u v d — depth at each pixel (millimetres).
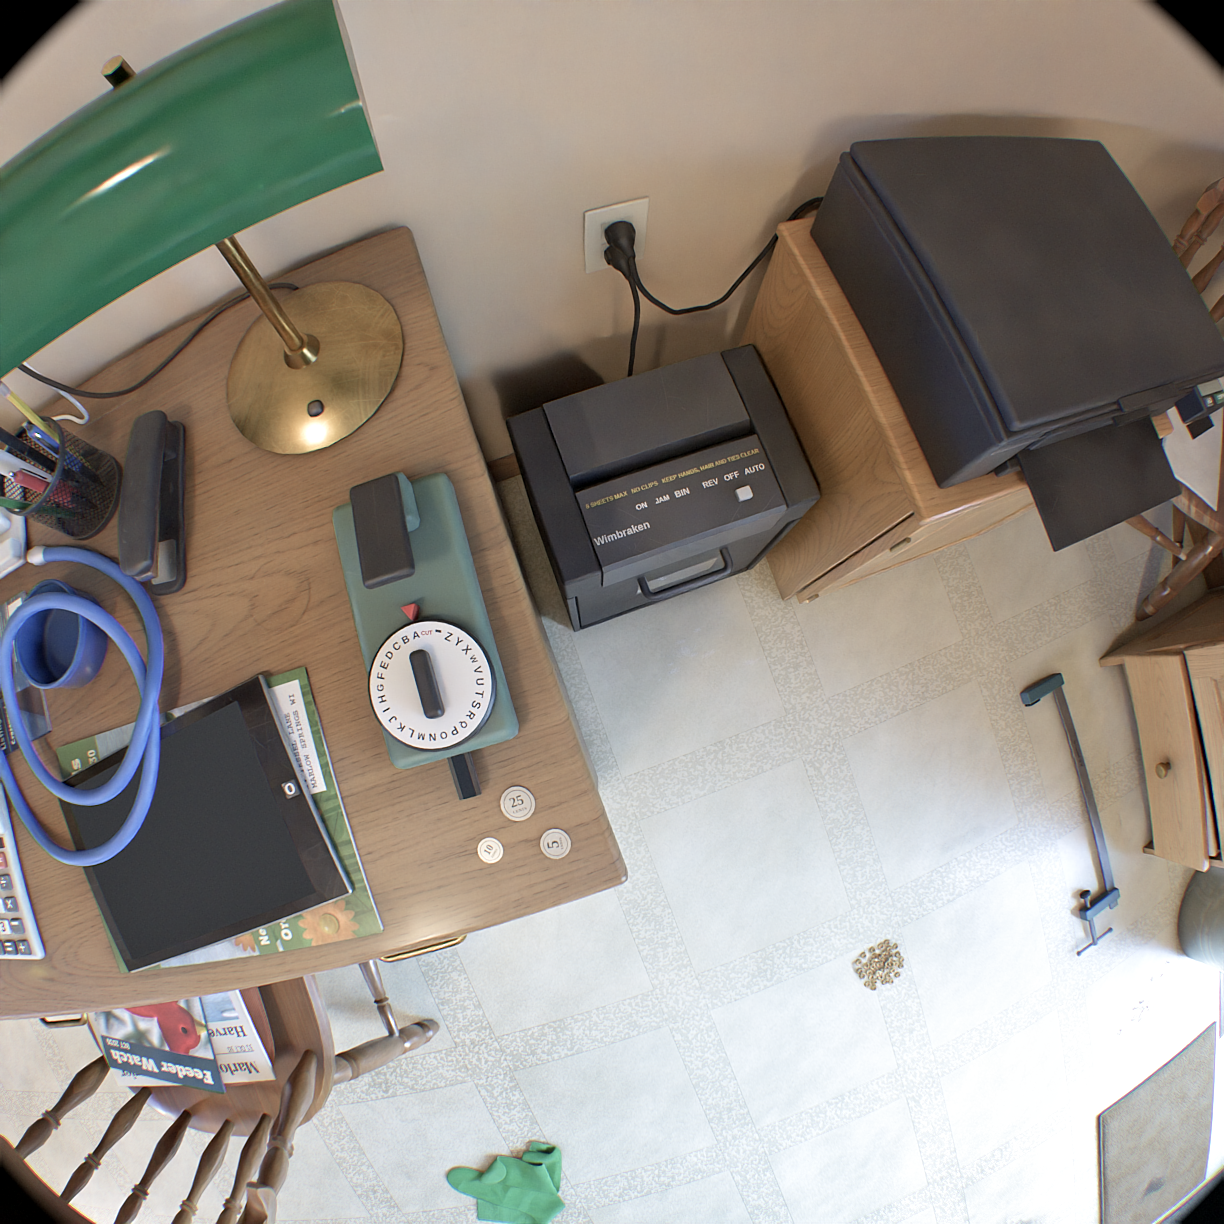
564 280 783
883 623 1307
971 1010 1212
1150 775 1175
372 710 515
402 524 450
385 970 1202
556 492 869
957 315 543
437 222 603
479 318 799
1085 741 1288
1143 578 1338
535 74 456
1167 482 652
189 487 533
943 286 544
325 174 247
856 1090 1188
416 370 550
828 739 1278
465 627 491
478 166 547
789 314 833
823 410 853
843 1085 1190
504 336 860
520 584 532
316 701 515
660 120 555
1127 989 1216
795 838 1254
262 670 517
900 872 1249
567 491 869
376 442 541
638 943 1223
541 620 1251
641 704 1278
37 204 194
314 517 533
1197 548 1042
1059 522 640
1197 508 889
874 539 861
